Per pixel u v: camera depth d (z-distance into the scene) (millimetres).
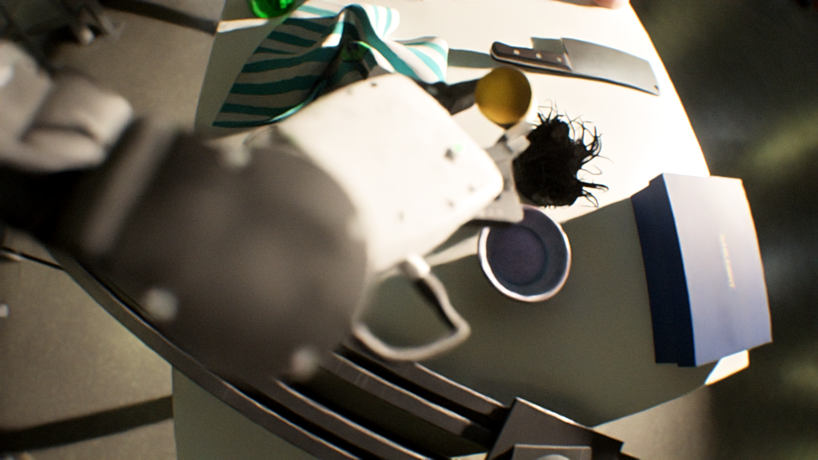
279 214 81
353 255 92
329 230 88
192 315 68
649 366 333
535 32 471
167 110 1322
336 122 173
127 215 62
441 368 317
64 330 1000
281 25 423
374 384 271
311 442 251
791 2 3053
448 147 191
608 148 417
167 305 66
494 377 319
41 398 898
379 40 371
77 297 1047
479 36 453
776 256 1419
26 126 81
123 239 61
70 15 1202
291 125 166
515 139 241
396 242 157
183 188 69
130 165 63
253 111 376
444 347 157
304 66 359
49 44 1402
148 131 66
